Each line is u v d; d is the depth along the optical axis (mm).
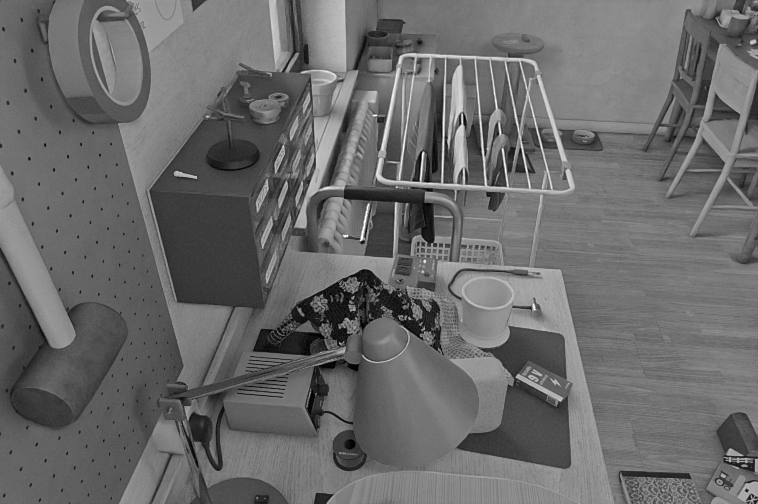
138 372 740
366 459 969
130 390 722
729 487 1837
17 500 525
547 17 3531
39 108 518
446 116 3736
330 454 976
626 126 3875
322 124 2105
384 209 3111
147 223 789
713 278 2733
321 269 1354
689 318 2521
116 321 545
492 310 1106
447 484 814
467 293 1183
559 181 3403
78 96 487
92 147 604
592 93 3779
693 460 1980
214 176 805
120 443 706
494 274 1348
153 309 770
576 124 3899
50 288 475
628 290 2659
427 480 818
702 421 2105
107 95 504
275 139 893
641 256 2857
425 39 3064
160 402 676
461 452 982
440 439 599
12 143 488
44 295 469
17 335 510
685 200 3260
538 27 3570
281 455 973
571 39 3593
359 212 2180
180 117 871
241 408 966
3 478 505
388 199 1336
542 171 3491
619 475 1926
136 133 743
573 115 3877
